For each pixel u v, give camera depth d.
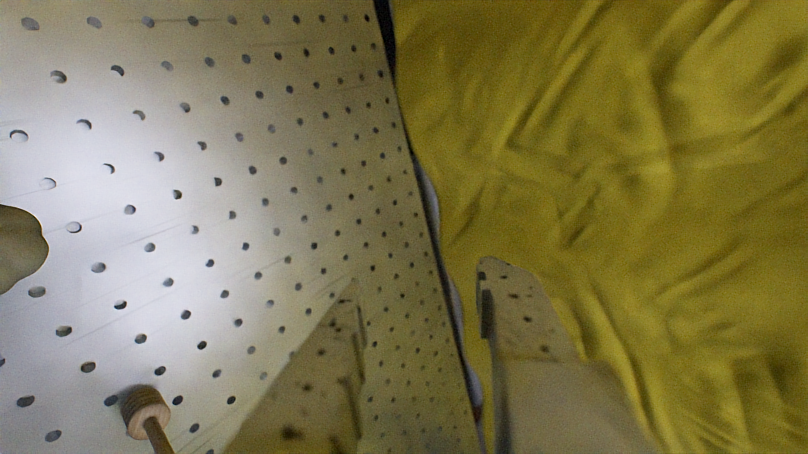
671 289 0.271
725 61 0.198
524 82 0.271
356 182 0.326
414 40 0.336
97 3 0.191
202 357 0.238
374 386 0.357
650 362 0.320
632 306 0.301
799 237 0.219
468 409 0.491
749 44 0.189
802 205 0.215
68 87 0.184
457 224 0.402
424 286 0.406
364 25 0.324
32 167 0.176
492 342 0.094
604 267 0.299
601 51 0.231
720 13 0.190
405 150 0.372
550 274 0.336
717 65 0.201
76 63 0.186
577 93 0.253
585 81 0.245
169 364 0.224
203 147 0.238
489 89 0.292
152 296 0.216
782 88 0.190
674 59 0.211
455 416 0.468
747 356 0.267
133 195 0.206
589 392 0.053
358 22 0.318
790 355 0.247
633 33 0.217
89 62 0.190
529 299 0.090
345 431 0.065
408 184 0.378
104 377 0.201
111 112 0.197
